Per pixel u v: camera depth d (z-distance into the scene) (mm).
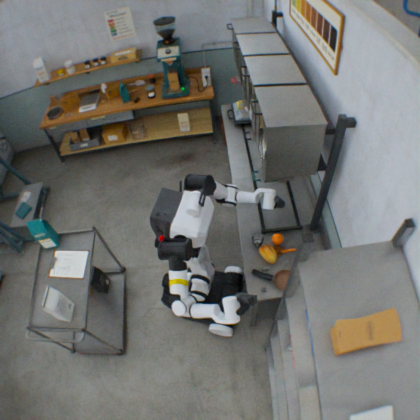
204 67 3556
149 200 3535
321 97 1869
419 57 807
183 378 2459
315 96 1669
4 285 3081
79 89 3624
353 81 1357
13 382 2448
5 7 2460
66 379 2483
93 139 3756
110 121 3506
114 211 3500
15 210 3337
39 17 2703
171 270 1574
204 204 1708
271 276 2040
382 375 858
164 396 2378
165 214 1652
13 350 2646
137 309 2847
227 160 3756
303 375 1233
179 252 1550
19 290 3035
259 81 1710
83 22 2889
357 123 1419
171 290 1589
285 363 1613
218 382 2417
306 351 1293
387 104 1088
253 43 2002
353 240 1666
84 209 3561
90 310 2721
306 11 1708
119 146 3875
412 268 1044
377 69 1095
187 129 3780
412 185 1007
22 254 3280
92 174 3862
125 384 2452
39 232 2088
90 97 3493
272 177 1791
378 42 1018
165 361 2555
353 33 1209
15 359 2591
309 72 1997
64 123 3410
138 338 2689
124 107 3360
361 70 1242
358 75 1286
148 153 3955
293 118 1504
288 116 1515
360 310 1002
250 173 2591
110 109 3375
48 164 4086
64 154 3872
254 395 2322
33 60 2973
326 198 2084
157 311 2822
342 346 883
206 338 2645
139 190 3631
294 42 2176
